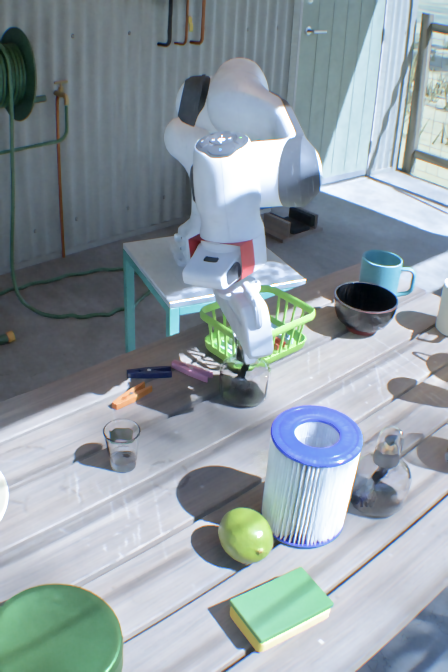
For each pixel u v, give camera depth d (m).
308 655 0.639
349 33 3.810
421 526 0.804
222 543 0.733
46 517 0.788
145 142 3.201
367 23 3.876
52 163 2.899
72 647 0.585
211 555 0.755
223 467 0.888
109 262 3.116
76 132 2.920
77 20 2.649
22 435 0.927
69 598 0.636
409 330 1.233
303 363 1.117
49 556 0.735
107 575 0.719
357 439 0.734
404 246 3.486
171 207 3.493
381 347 1.175
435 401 1.040
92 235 3.243
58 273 2.994
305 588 0.682
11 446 0.896
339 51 3.823
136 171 3.237
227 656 0.635
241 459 0.904
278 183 0.894
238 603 0.661
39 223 2.996
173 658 0.630
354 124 4.221
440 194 4.342
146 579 0.718
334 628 0.670
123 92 2.976
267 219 3.500
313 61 3.716
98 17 2.705
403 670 1.364
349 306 1.160
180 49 3.092
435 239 3.611
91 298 2.803
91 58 2.788
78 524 0.783
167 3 2.910
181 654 0.635
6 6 2.397
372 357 1.145
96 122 2.954
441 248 3.503
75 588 0.647
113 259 3.147
